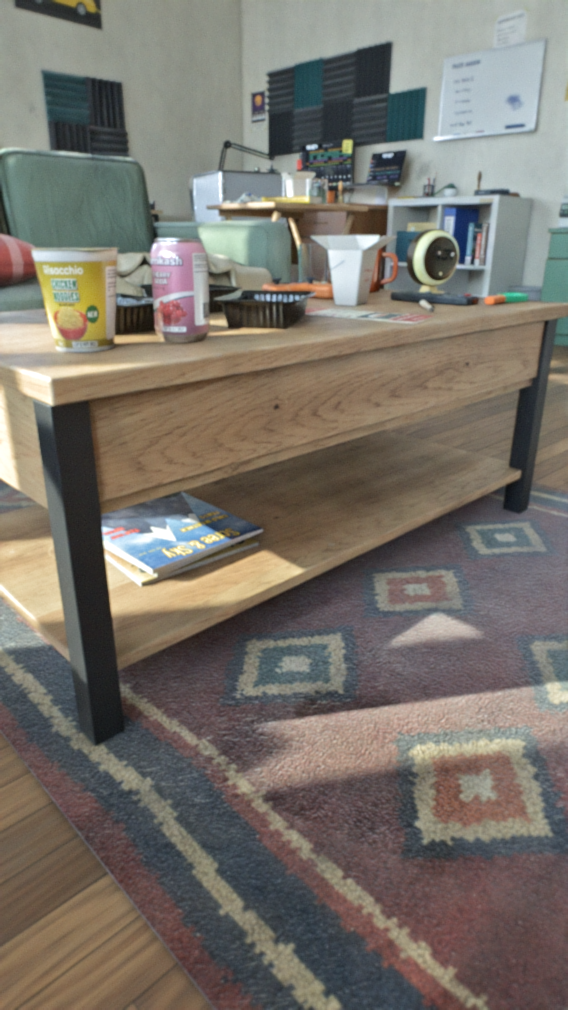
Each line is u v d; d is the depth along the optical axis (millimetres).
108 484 678
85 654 709
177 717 803
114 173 2193
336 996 507
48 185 2039
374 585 1107
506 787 702
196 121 5136
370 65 4401
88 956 540
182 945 544
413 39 4162
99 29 4443
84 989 516
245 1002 503
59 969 530
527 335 1214
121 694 842
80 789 697
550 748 756
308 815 667
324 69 4662
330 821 661
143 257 1718
